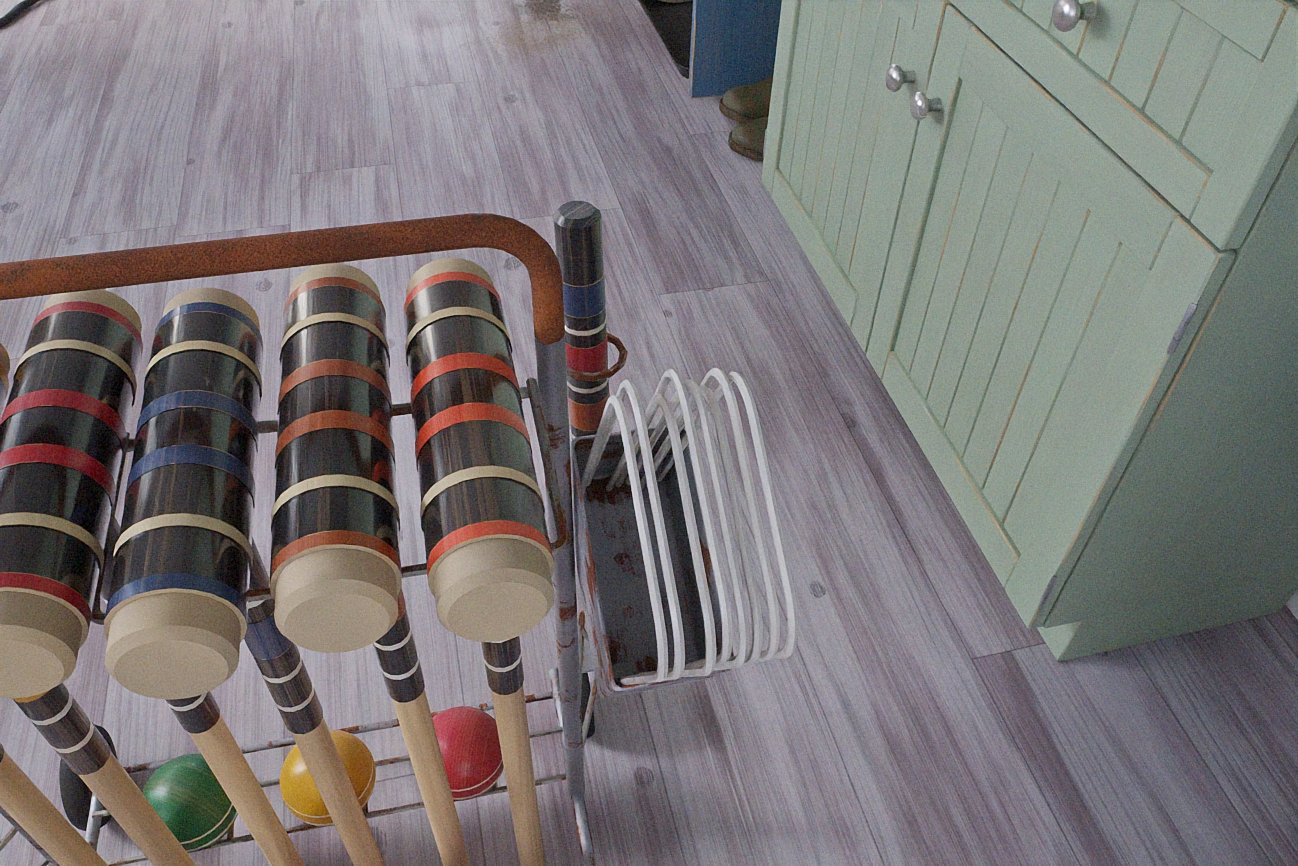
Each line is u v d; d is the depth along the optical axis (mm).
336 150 1908
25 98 2029
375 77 2122
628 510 734
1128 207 818
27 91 2050
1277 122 661
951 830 1010
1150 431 864
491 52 2219
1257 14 662
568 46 2249
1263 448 928
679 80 2146
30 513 438
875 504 1315
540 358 565
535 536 448
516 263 1667
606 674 615
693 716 1093
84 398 497
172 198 1780
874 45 1231
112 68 2128
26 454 461
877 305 1326
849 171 1358
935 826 1013
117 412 513
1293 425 912
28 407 483
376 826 998
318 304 544
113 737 1056
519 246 506
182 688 427
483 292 565
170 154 1885
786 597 450
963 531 1287
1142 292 817
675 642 443
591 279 663
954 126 1076
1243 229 717
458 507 449
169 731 1063
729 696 1112
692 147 1948
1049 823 1017
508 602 438
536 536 449
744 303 1607
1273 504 1007
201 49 2200
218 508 452
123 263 467
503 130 1976
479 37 2271
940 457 1211
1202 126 735
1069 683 1133
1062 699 1118
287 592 422
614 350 1518
